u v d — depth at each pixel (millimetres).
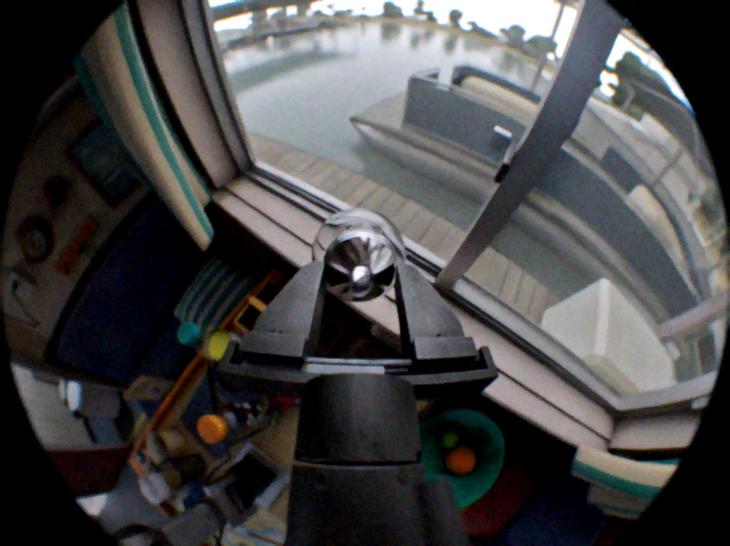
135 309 598
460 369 112
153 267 620
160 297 690
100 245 437
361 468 57
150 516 490
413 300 140
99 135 264
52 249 243
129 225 524
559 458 531
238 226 646
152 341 725
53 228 230
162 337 741
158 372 666
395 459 62
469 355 102
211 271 765
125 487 544
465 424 423
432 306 137
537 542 236
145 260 578
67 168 211
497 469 318
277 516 320
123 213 484
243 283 758
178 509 265
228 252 955
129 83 101
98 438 667
